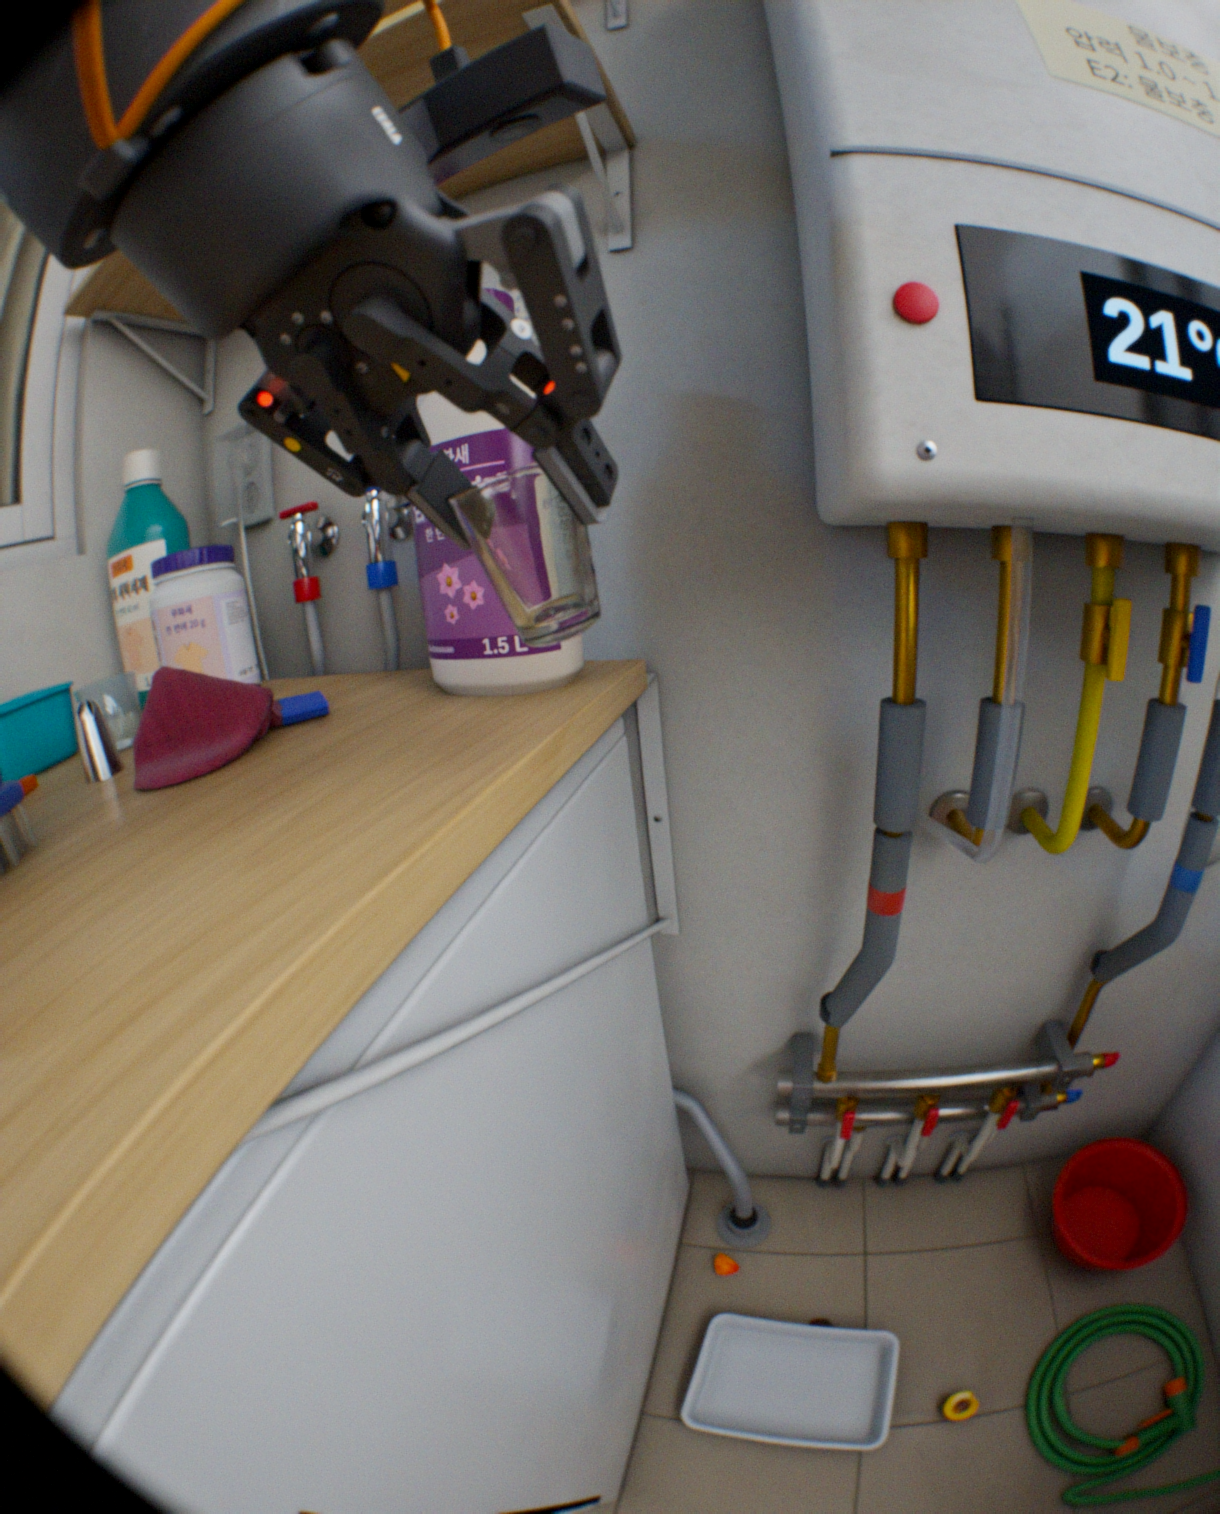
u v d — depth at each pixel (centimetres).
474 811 19.5
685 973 62.1
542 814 31.3
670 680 50.9
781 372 40.7
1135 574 40.4
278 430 13.6
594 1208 33.9
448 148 10.0
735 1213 65.2
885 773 39.9
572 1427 20.6
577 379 12.2
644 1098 50.3
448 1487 7.4
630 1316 38.6
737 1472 26.6
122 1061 6.2
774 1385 39.8
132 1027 7.2
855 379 18.0
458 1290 16.0
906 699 38.2
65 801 19.2
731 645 49.0
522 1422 15.6
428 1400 10.6
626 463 45.2
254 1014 8.9
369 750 25.8
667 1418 35.4
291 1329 7.2
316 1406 5.8
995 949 54.9
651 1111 52.8
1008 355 16.2
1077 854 49.8
